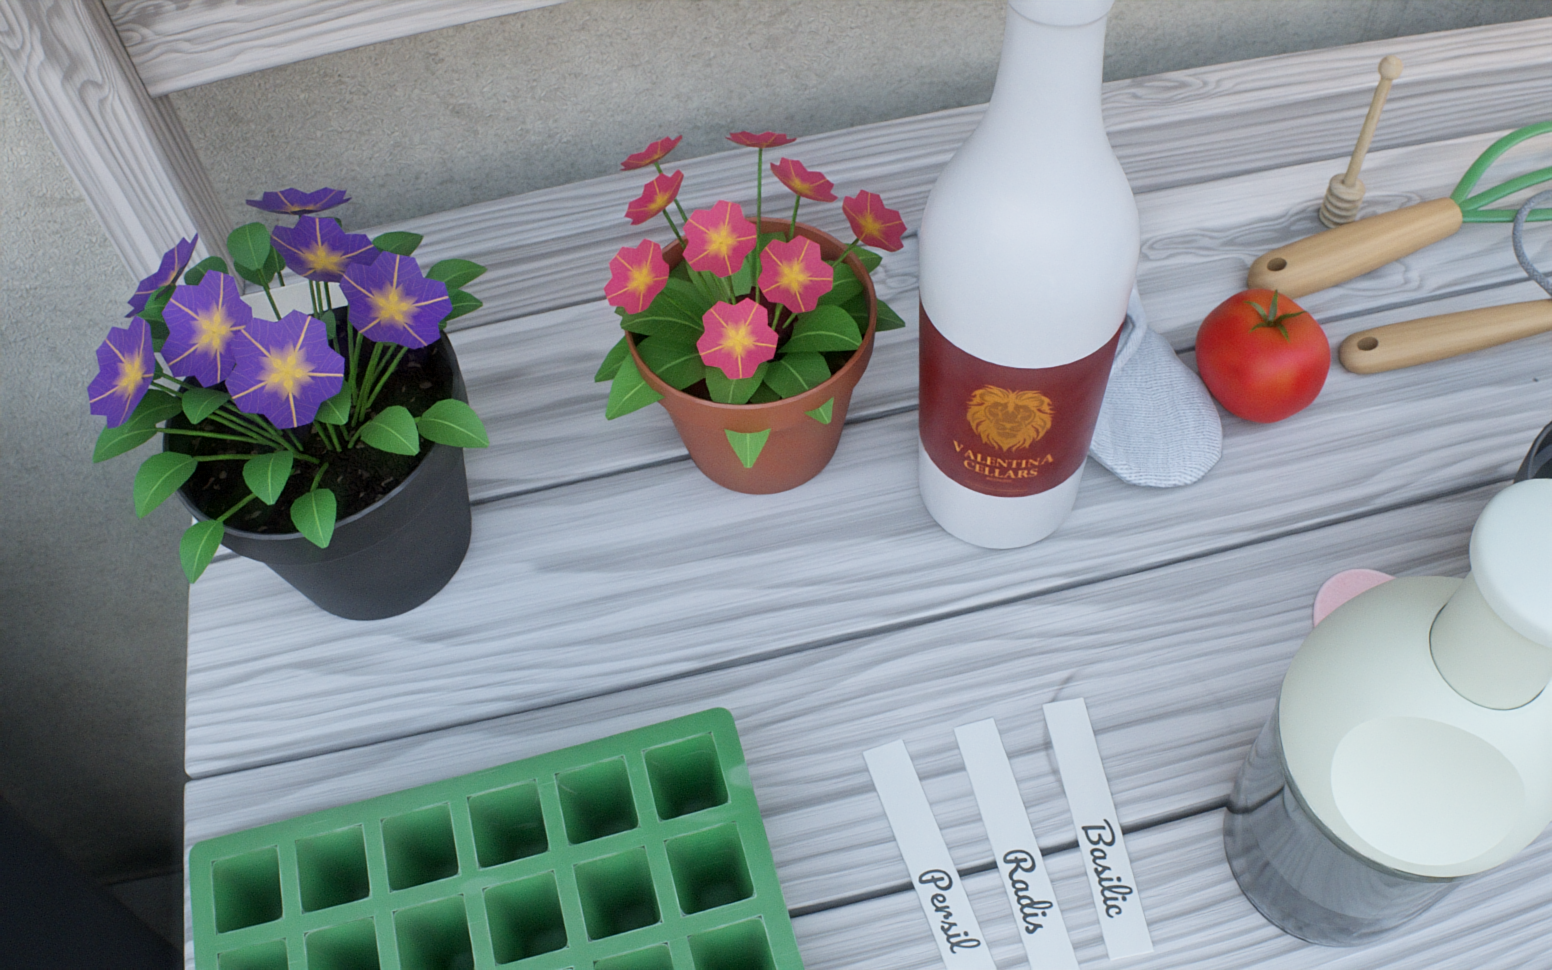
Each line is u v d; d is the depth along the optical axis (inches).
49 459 32.97
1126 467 23.68
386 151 27.77
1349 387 24.90
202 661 23.18
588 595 23.45
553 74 27.15
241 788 21.72
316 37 21.76
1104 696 21.67
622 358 22.89
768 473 23.49
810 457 23.53
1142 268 26.96
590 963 17.82
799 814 20.90
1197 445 23.91
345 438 21.13
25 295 28.45
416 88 26.65
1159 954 19.19
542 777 19.44
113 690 42.62
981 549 23.44
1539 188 27.69
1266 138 27.73
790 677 22.28
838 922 19.87
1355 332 25.66
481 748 21.90
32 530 35.09
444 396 21.66
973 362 19.25
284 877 18.76
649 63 27.46
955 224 17.93
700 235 20.07
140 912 54.49
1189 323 26.05
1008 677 22.00
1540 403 24.37
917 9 27.74
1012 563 23.23
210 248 24.13
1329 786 15.54
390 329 18.52
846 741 21.56
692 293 22.95
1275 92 26.97
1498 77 27.50
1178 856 20.03
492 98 27.30
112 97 20.94
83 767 46.44
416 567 22.27
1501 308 24.37
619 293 20.17
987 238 17.59
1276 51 30.68
